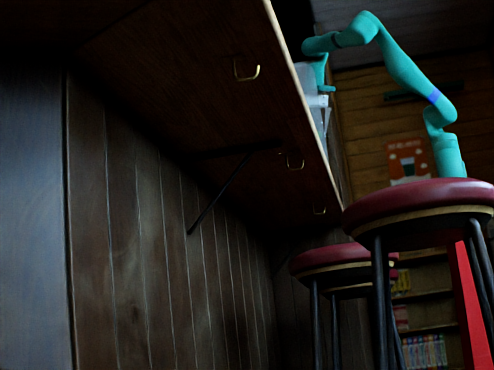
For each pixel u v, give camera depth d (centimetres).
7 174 91.3
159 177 138.9
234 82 118.7
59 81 98.5
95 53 101.5
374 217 108.7
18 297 86.6
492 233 424.2
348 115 478.0
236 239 206.7
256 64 112.3
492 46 451.6
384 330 104.8
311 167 178.2
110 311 101.7
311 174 185.1
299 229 259.0
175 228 144.3
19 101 95.2
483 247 103.8
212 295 165.9
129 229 116.4
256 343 210.4
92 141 106.1
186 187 158.8
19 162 92.5
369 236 112.9
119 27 94.6
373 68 483.0
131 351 107.0
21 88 96.0
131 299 111.4
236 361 179.1
